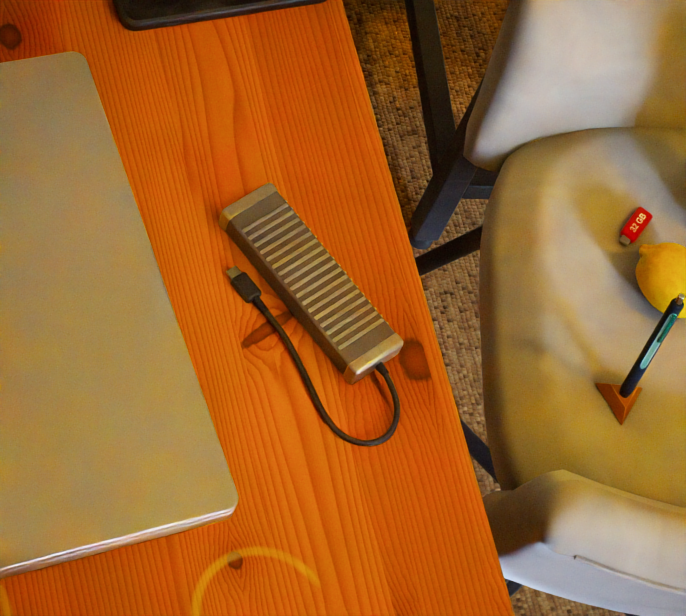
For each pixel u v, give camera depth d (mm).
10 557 1071
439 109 2079
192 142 1248
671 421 1550
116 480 1107
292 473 1156
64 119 1211
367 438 1178
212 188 1235
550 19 1577
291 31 1307
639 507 1380
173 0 1284
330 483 1158
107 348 1145
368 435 1179
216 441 1133
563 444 1523
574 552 1369
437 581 1145
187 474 1119
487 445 2055
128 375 1140
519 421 1540
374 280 1231
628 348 1573
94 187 1194
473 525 1167
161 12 1277
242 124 1263
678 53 1629
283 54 1297
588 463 1517
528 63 1597
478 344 2111
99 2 1282
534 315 1575
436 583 1144
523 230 1617
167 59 1273
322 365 1194
